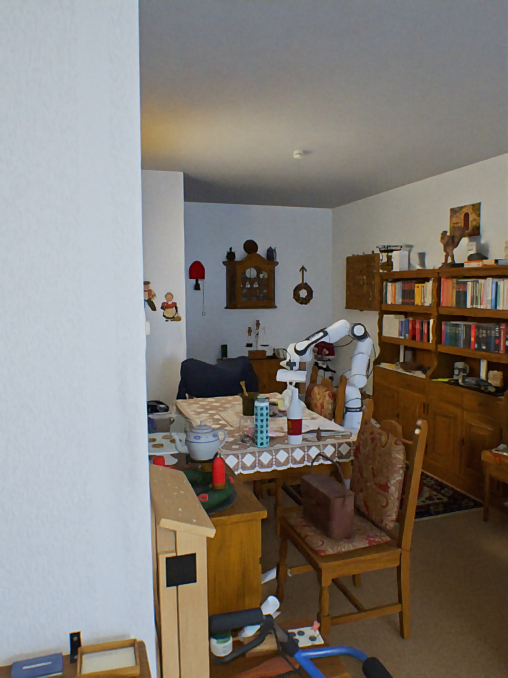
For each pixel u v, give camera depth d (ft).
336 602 8.503
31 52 3.244
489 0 5.991
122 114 3.451
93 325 3.518
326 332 11.805
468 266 12.985
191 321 20.898
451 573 9.320
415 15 6.372
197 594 4.031
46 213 3.362
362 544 7.292
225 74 8.205
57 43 3.286
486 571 9.357
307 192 18.537
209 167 14.608
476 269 12.637
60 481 3.541
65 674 3.409
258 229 21.416
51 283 3.411
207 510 5.691
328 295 22.662
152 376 15.402
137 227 3.550
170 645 4.003
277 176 15.854
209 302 21.056
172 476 4.991
